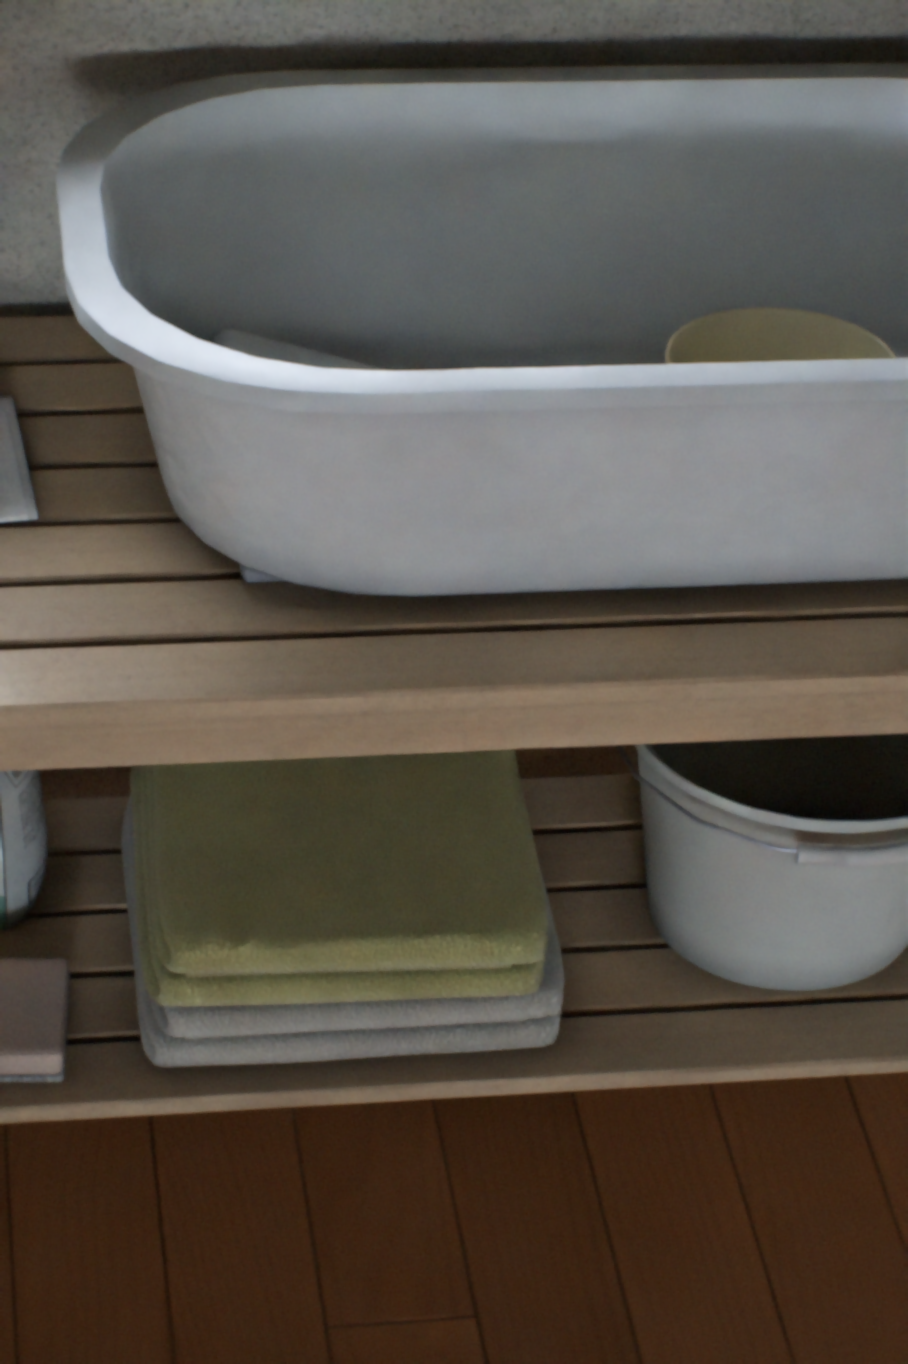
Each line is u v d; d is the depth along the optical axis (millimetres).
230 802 2265
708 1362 2249
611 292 2142
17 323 2178
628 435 1815
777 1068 2268
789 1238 2349
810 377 1766
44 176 2132
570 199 2096
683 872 2268
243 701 1854
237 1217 2338
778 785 2440
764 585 1972
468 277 2121
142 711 1849
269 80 2025
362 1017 2203
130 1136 2398
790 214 2125
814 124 2087
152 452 2057
